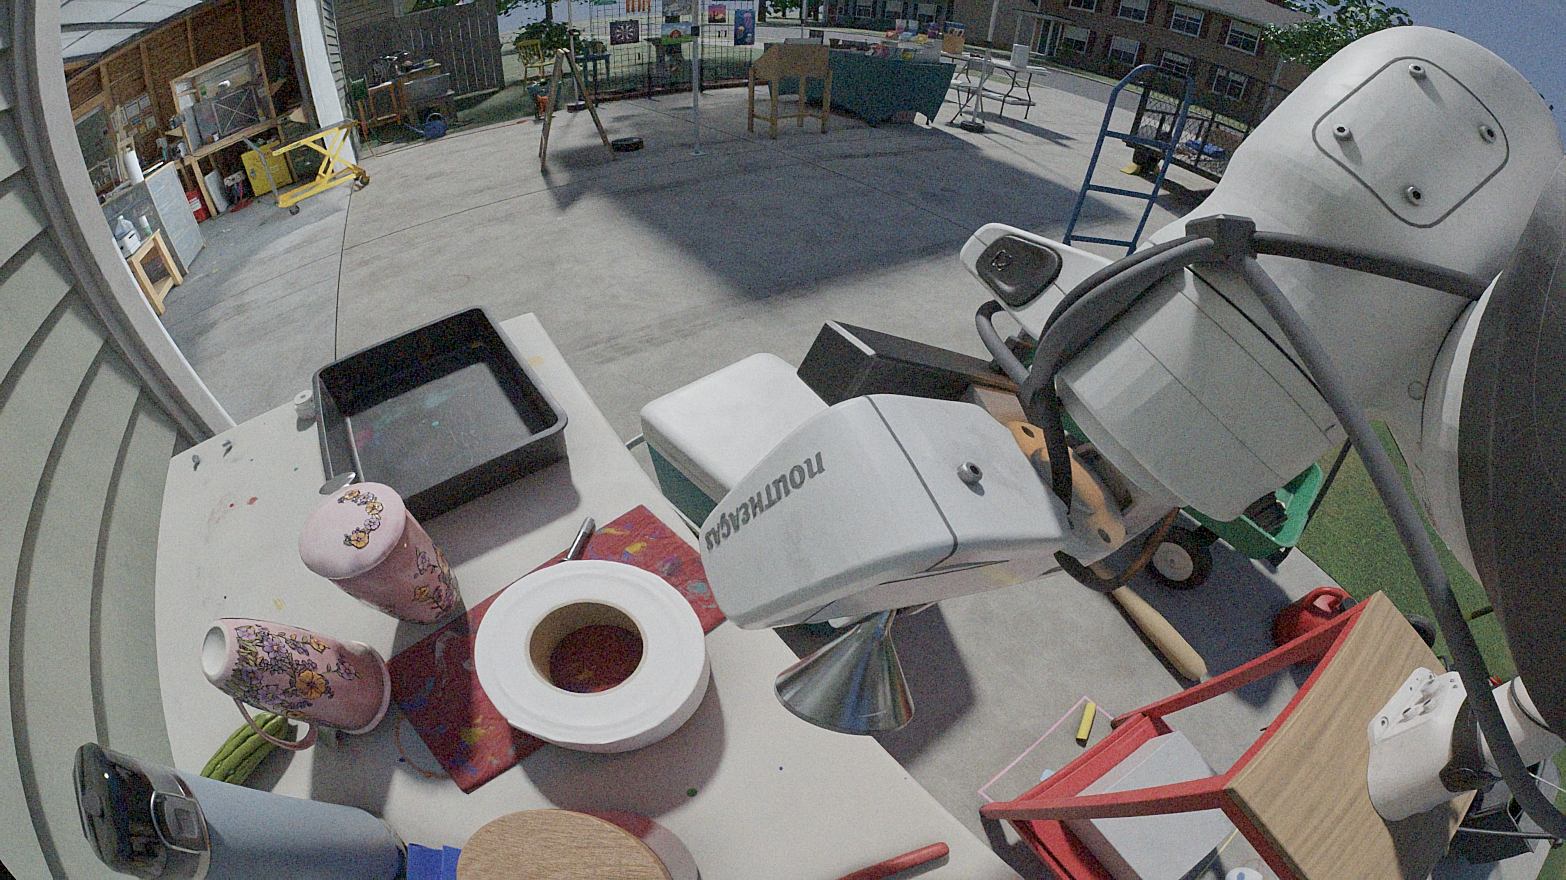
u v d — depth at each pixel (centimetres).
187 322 195.4
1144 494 18.8
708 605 42.5
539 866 17.9
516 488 50.1
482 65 640.0
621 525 47.7
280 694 22.8
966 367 20.6
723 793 31.2
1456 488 5.8
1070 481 15.7
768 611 13.1
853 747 34.4
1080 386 13.4
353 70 520.2
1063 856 63.6
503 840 18.7
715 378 116.4
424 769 29.1
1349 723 32.3
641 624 35.6
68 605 20.6
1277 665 57.2
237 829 11.1
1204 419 11.2
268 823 13.6
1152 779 65.9
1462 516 5.5
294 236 269.4
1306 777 29.2
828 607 15.0
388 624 37.8
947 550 11.3
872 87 406.9
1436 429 7.2
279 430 53.0
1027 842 68.4
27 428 21.4
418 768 29.1
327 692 26.1
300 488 47.1
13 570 14.0
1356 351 9.0
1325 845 22.7
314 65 276.6
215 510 42.9
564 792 29.9
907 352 18.8
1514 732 13.1
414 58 566.2
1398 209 7.1
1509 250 5.8
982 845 28.3
